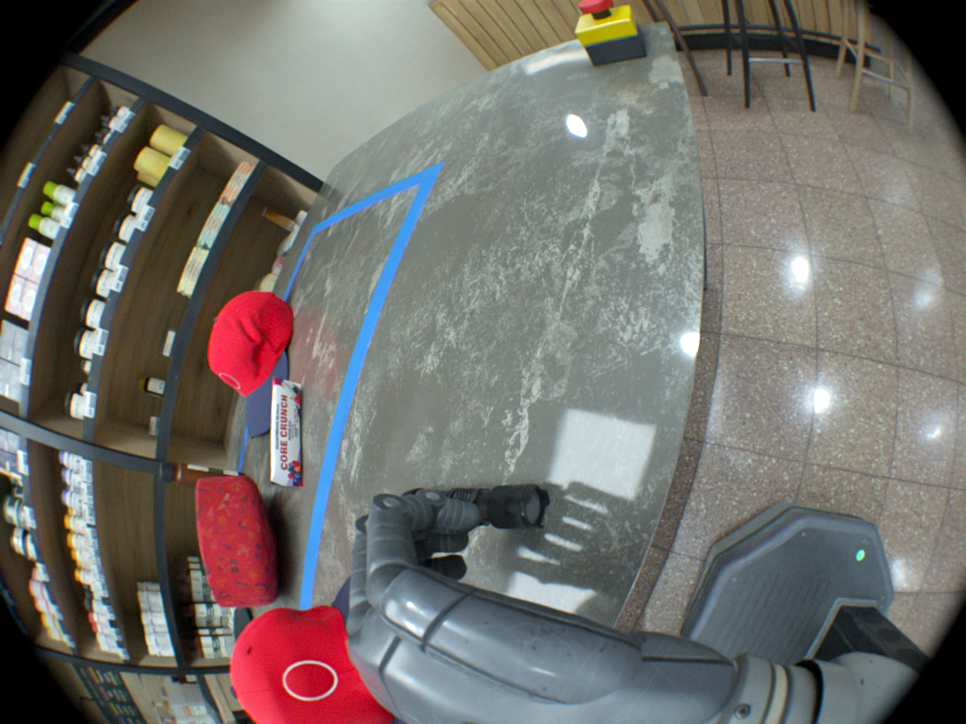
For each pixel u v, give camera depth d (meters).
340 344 0.370
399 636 0.058
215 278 0.842
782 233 0.674
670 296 0.165
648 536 0.139
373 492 0.266
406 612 0.057
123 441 0.510
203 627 0.634
